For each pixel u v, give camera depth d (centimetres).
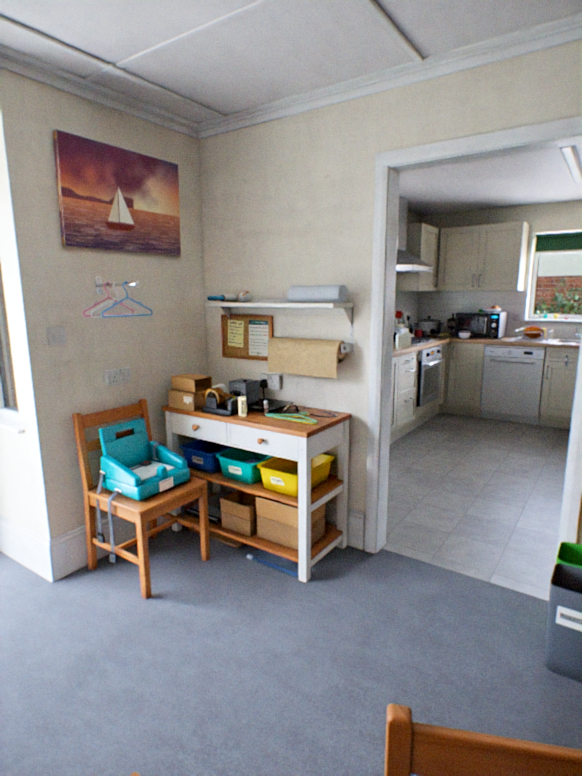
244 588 232.6
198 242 296.2
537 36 181.9
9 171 203.3
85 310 229.8
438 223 591.3
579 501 201.1
